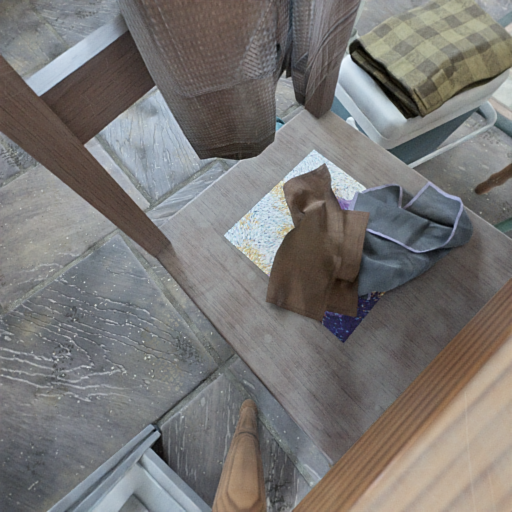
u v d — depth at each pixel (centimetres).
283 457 72.6
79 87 20.1
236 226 42.5
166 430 74.5
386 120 64.2
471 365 9.7
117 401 76.7
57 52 115.5
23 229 92.2
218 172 98.0
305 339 37.8
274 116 25.5
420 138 75.0
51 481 71.4
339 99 75.0
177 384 77.8
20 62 113.8
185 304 84.5
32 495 70.6
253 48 18.0
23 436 74.5
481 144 101.0
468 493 8.4
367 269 37.7
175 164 99.2
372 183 44.8
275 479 71.2
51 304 84.7
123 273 87.5
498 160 99.0
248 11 15.9
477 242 41.8
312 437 34.4
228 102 23.0
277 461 72.4
